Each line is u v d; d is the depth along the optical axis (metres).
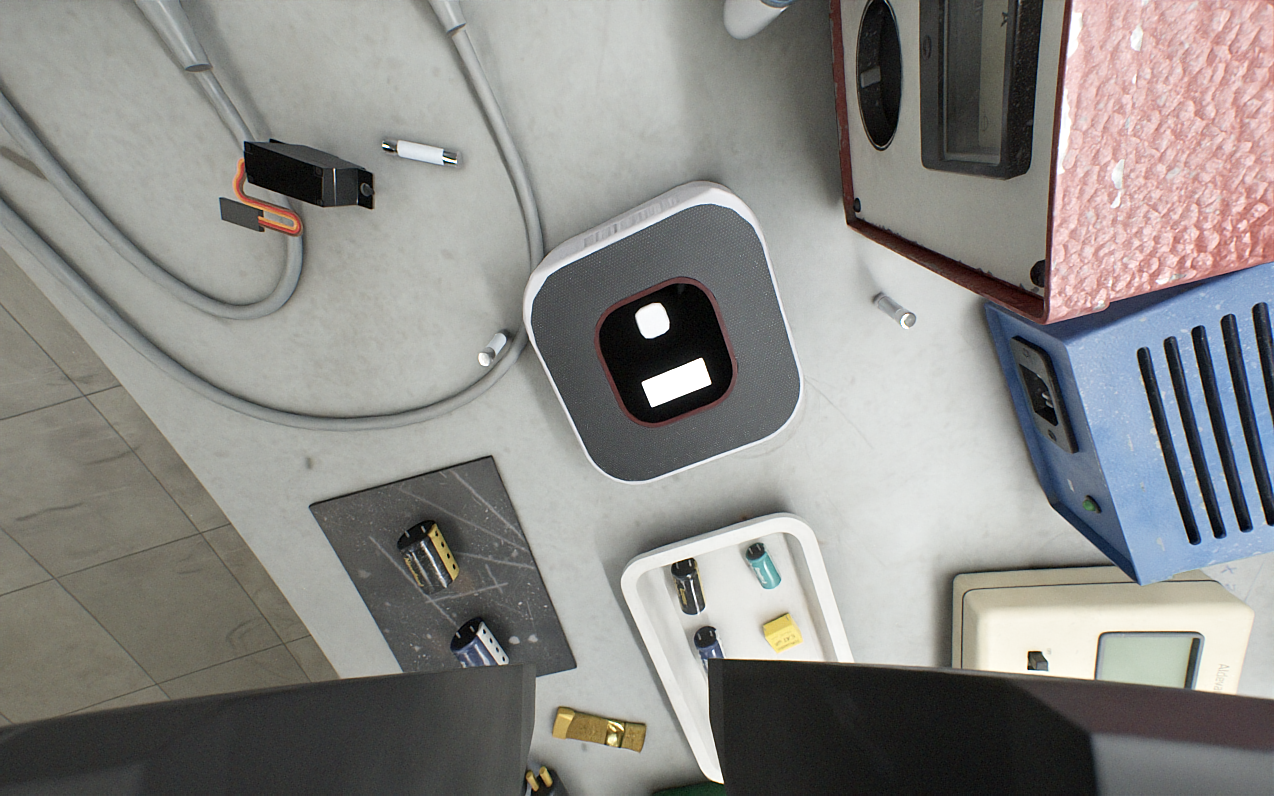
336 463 0.307
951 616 0.330
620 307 0.226
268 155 0.210
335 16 0.227
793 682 0.068
